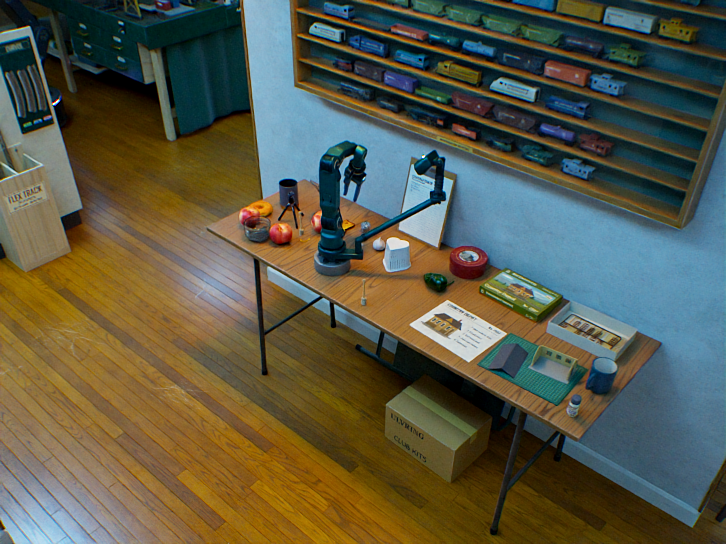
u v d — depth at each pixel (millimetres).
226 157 5136
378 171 2956
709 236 2128
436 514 2772
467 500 2824
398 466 2953
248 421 3144
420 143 2723
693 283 2240
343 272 2700
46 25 6671
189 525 2726
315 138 3127
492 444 3052
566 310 2515
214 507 2790
